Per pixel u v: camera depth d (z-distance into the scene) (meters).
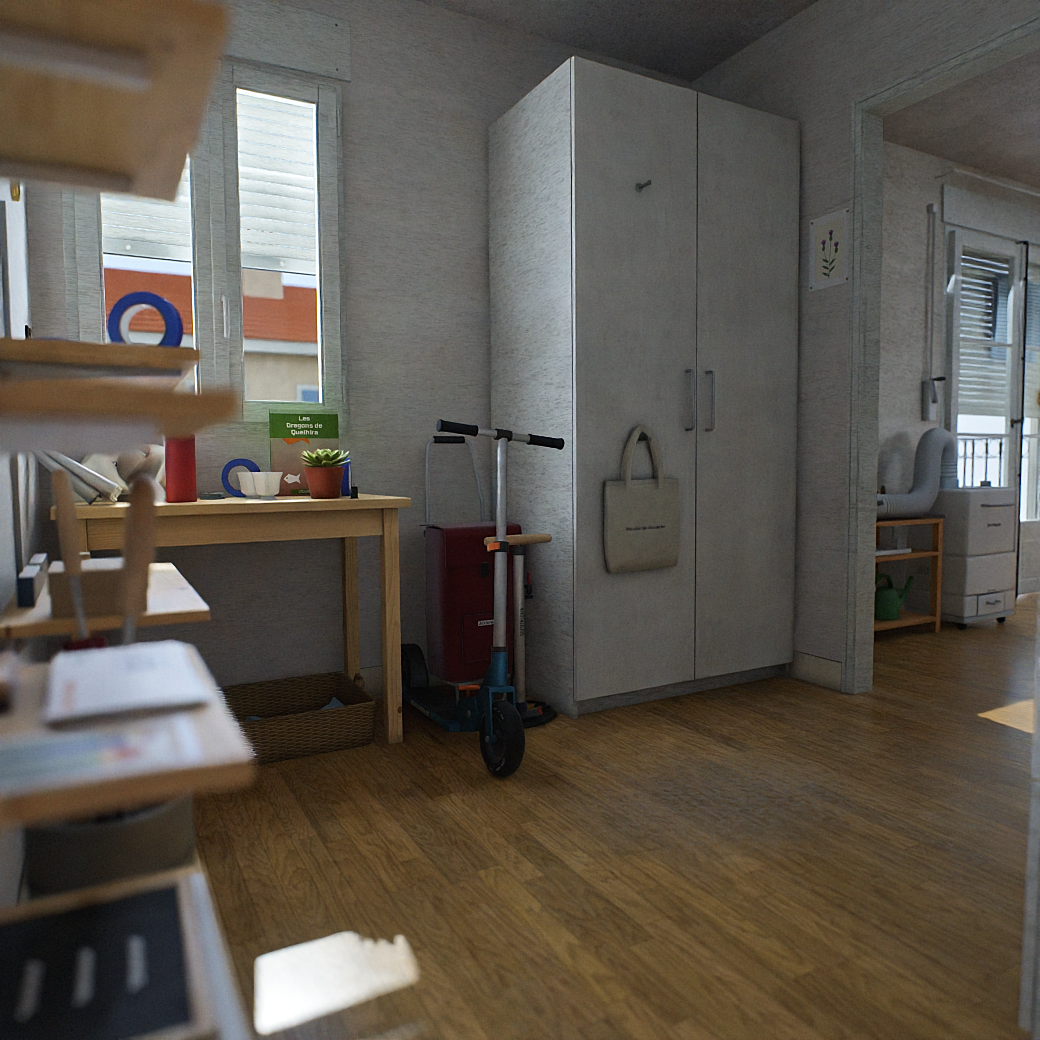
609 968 1.272
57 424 0.495
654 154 2.545
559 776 2.071
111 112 0.586
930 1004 1.173
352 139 2.686
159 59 0.511
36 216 2.255
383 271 2.765
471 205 2.914
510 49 2.955
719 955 1.302
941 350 4.321
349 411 2.734
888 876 1.545
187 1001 0.588
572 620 2.517
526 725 2.446
